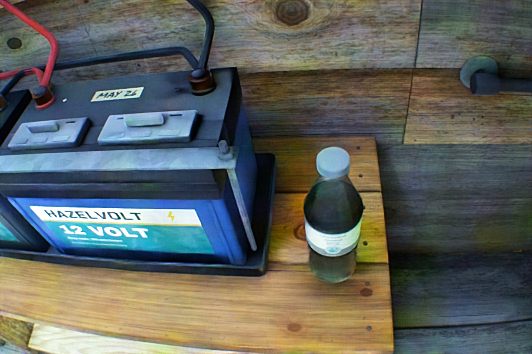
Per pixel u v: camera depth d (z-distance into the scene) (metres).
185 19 0.525
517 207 0.777
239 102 0.494
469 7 0.460
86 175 0.400
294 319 0.471
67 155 0.412
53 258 0.550
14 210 0.506
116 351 0.827
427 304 0.860
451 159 0.687
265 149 0.665
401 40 0.514
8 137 0.462
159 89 0.472
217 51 0.560
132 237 0.494
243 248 0.507
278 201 0.592
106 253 0.543
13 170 0.411
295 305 0.483
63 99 0.495
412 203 0.801
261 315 0.480
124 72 0.602
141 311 0.503
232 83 0.459
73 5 0.516
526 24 0.459
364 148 0.637
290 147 0.661
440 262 0.923
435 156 0.686
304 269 0.514
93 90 0.496
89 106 0.473
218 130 0.408
